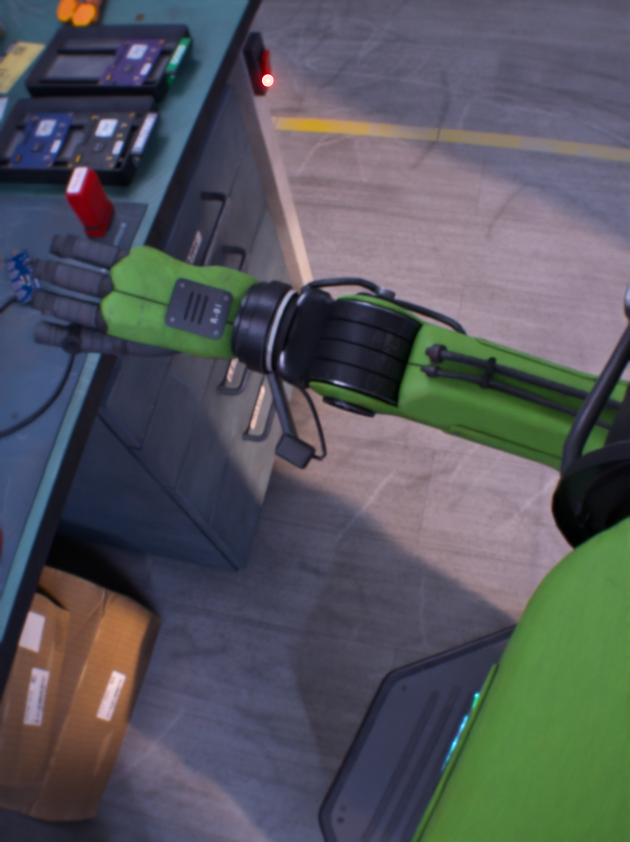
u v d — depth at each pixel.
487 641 1.038
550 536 1.337
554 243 1.585
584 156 1.672
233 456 1.178
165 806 1.228
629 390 0.214
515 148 1.703
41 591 1.159
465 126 1.749
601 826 0.117
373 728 1.009
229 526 1.208
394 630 1.306
